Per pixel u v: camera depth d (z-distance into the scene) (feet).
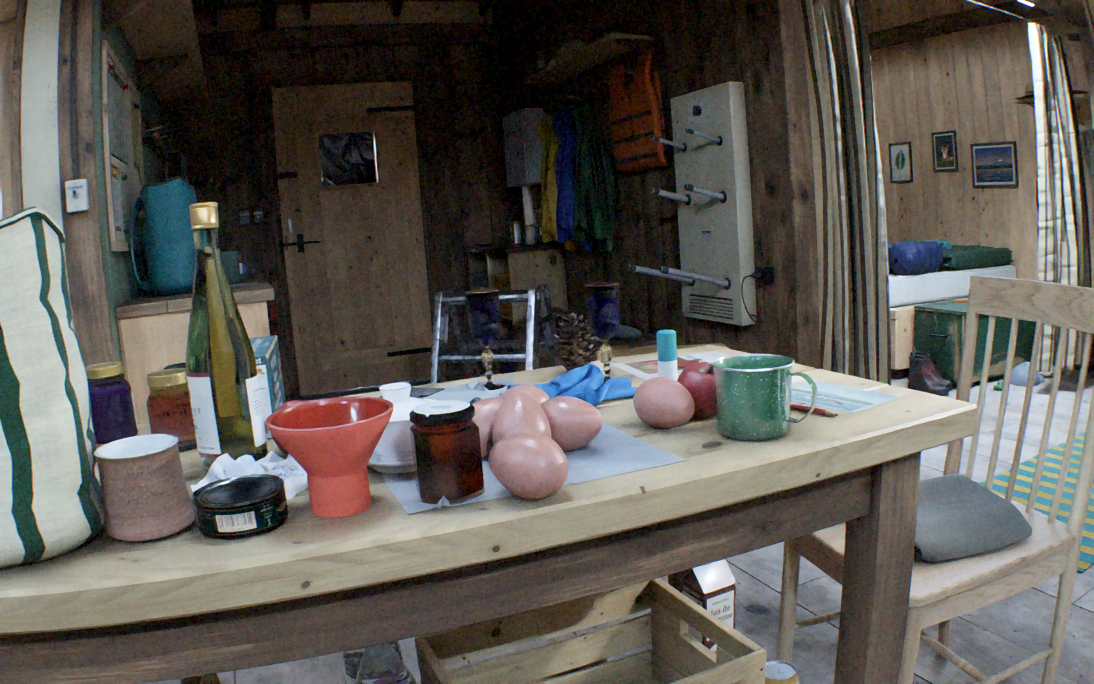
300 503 2.365
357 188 16.525
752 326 9.934
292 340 16.447
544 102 15.328
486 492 2.367
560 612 3.978
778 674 3.573
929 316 13.564
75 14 5.801
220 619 2.094
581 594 2.513
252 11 15.147
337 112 16.076
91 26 5.910
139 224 8.776
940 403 2.929
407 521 2.171
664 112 11.201
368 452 2.234
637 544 2.565
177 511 2.116
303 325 16.492
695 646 3.814
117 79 7.360
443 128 17.027
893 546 2.951
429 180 17.076
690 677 3.177
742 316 9.720
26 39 5.678
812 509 2.834
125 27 7.709
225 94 15.221
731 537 2.707
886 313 10.188
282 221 16.039
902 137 18.566
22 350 1.800
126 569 1.872
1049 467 8.639
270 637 2.155
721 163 9.659
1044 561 3.710
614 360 4.417
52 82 5.859
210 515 2.070
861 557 3.032
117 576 1.826
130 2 6.474
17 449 1.790
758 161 9.330
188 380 2.673
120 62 7.784
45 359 1.861
